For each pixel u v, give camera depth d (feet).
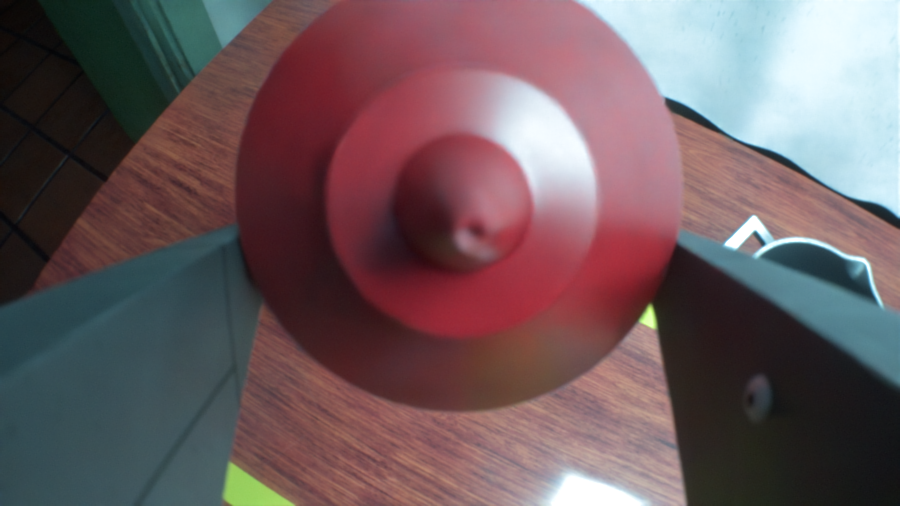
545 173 0.233
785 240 1.690
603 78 0.282
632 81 0.296
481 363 0.293
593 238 0.238
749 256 0.292
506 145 0.230
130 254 1.934
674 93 2.170
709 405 0.271
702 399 0.281
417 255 0.235
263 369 1.733
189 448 0.251
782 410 0.198
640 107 0.294
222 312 0.303
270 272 0.308
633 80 0.297
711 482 0.257
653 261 0.311
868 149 1.742
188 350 0.258
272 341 1.775
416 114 0.229
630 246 0.290
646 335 1.755
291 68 0.294
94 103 6.410
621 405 1.656
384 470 1.588
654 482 1.542
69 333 0.165
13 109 6.523
